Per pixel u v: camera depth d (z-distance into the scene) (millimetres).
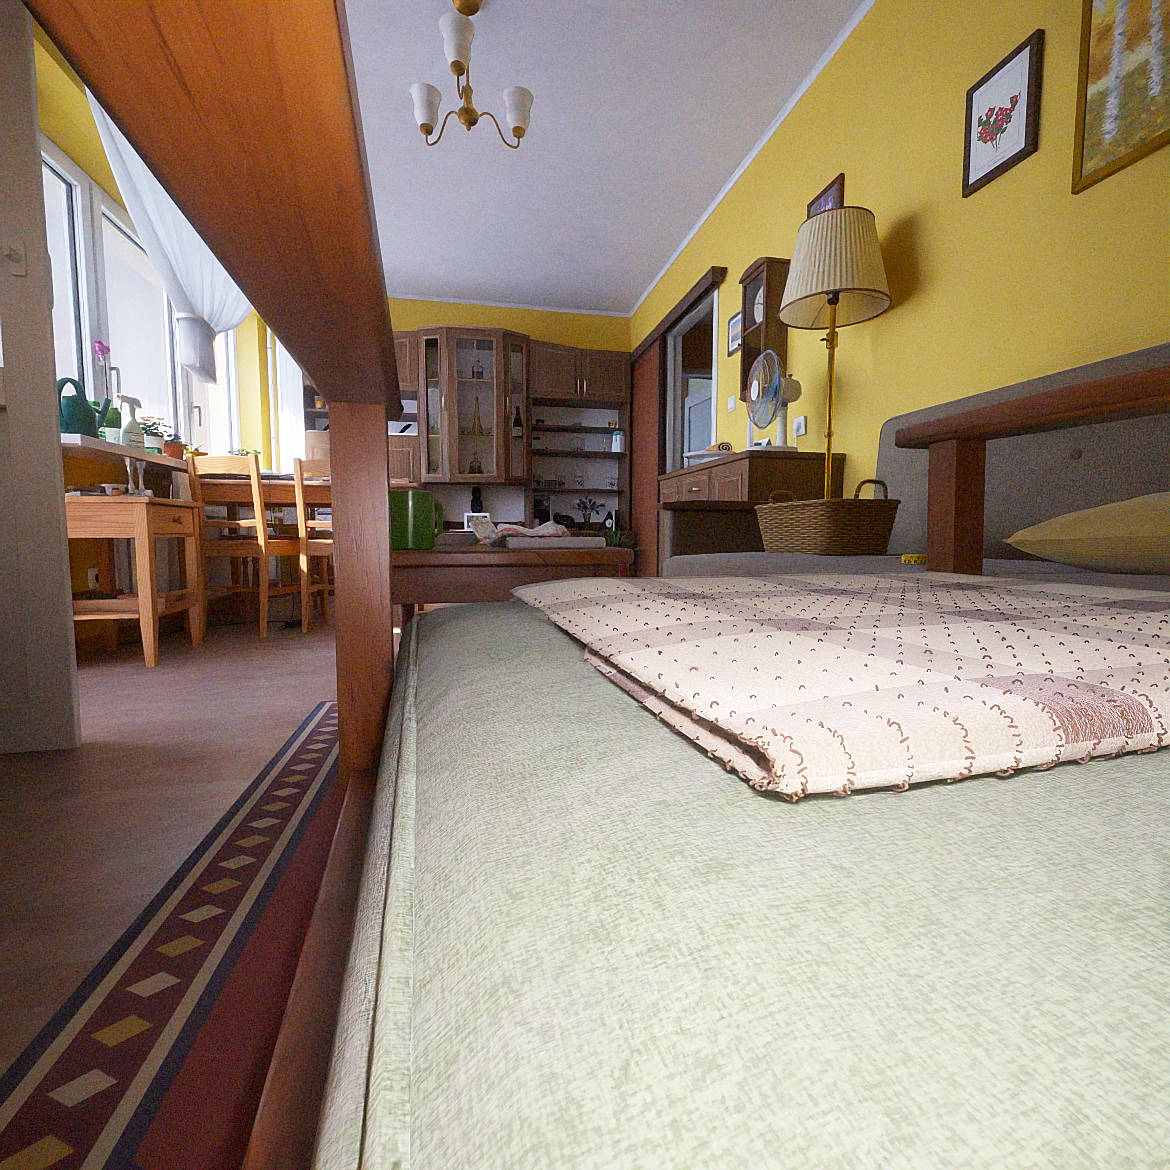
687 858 107
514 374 5193
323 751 1308
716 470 2605
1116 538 785
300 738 1390
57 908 771
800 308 2292
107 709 1636
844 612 296
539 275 4577
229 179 156
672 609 299
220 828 967
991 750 130
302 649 2477
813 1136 61
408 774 177
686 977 82
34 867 865
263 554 2752
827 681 162
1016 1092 65
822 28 2333
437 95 2299
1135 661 186
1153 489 1138
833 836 116
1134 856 109
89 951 692
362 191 170
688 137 2978
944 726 130
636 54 2461
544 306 5193
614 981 83
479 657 267
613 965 85
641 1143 62
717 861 106
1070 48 1494
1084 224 1468
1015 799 131
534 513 5101
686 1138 62
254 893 793
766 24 2315
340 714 447
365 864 145
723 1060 70
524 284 4743
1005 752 131
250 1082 521
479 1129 69
